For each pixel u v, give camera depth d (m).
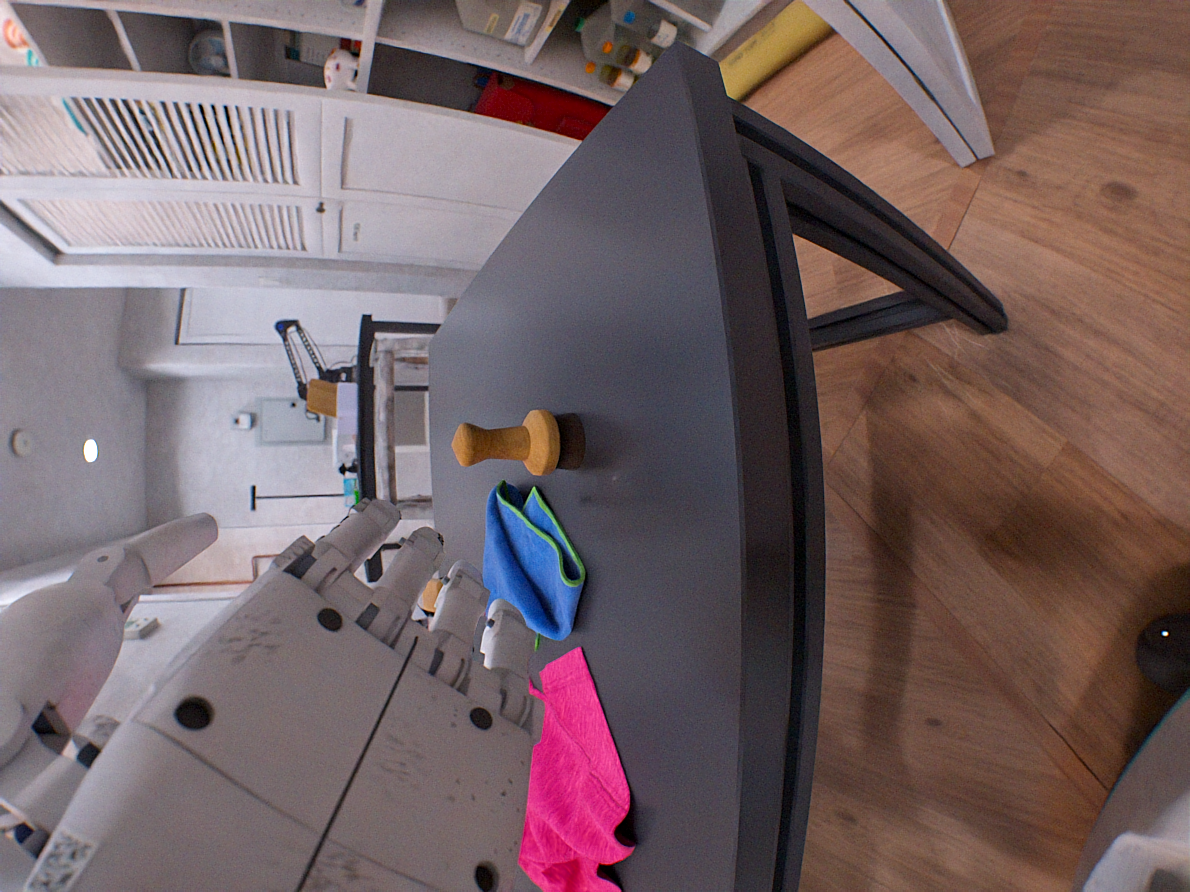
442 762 0.072
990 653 0.539
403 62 1.327
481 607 0.141
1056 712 0.433
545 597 0.302
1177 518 0.334
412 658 0.092
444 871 0.053
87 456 1.797
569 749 0.280
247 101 0.707
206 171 0.882
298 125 0.825
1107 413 0.416
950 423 0.630
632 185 0.215
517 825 0.071
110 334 2.031
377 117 0.866
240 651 0.061
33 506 1.310
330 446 3.361
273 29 1.018
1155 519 0.357
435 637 0.106
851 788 0.719
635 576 0.219
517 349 0.353
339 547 0.110
